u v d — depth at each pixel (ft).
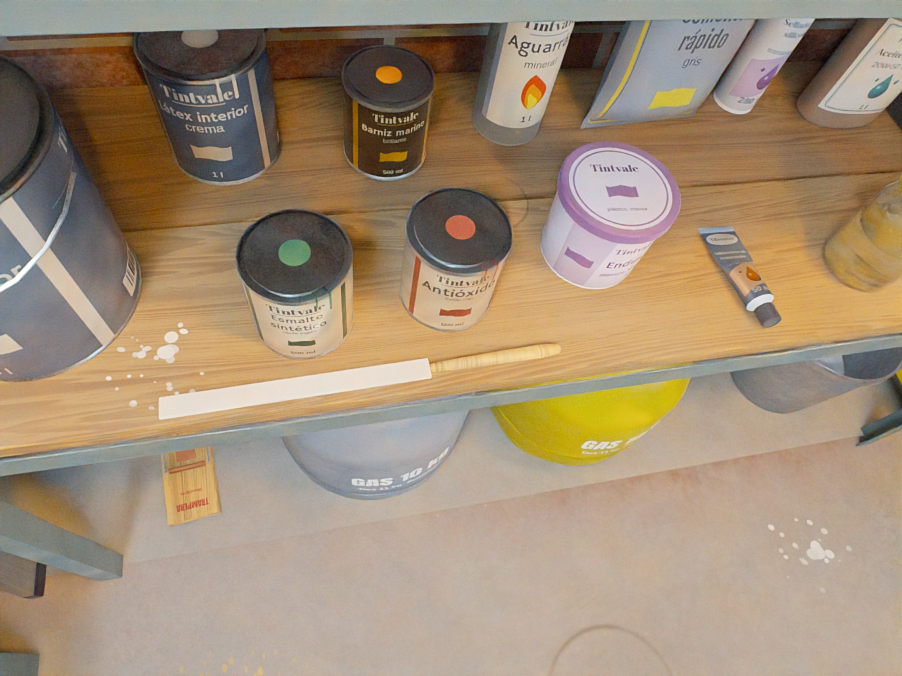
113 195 1.904
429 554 3.430
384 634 3.212
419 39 2.230
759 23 2.170
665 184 1.763
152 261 1.807
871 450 4.052
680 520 3.682
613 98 2.109
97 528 3.300
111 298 1.588
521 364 1.780
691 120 2.376
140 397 1.607
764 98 2.493
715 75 2.070
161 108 1.747
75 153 1.375
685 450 3.905
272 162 2.024
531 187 2.114
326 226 1.546
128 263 1.668
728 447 3.948
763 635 3.416
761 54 2.205
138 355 1.660
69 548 2.624
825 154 2.371
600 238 1.702
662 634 3.362
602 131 2.288
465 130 2.210
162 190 1.934
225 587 3.234
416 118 1.861
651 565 3.535
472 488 3.636
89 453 1.607
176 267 1.806
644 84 2.024
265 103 1.826
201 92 1.648
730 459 3.909
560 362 1.797
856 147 2.413
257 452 3.596
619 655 3.287
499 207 1.649
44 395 1.580
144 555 3.263
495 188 2.093
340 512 3.485
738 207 2.180
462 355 1.772
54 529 2.508
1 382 1.584
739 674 3.306
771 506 3.788
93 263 1.471
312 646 3.148
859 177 2.330
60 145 1.282
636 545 3.581
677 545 3.607
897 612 3.557
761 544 3.665
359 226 1.952
